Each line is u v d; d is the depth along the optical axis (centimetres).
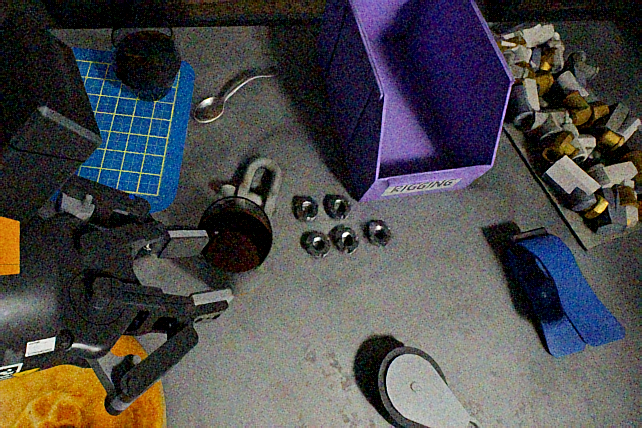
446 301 44.1
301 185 49.2
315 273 44.9
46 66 11.8
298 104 54.0
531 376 41.3
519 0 165.9
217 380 40.2
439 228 47.5
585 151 48.4
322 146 51.5
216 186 48.7
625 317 44.0
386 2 53.1
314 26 59.7
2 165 11.3
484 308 43.9
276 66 56.4
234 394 39.8
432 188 47.7
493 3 188.1
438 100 52.3
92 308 21.3
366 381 40.6
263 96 54.3
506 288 44.9
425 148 51.3
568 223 47.9
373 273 45.1
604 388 41.1
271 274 44.7
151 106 52.8
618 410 40.3
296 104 54.0
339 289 44.2
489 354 42.0
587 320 38.7
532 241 43.0
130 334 24.8
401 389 37.9
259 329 42.3
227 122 52.5
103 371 20.5
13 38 11.9
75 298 21.0
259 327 42.4
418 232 47.2
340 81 50.0
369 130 43.5
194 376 40.3
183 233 28.5
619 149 52.2
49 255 18.5
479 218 48.2
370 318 43.1
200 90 54.4
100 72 54.8
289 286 44.2
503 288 44.9
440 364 41.5
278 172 48.2
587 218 48.1
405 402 37.5
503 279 45.3
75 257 22.4
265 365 40.9
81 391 37.2
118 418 36.2
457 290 44.6
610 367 41.9
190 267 44.7
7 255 16.0
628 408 40.4
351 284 44.5
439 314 43.5
